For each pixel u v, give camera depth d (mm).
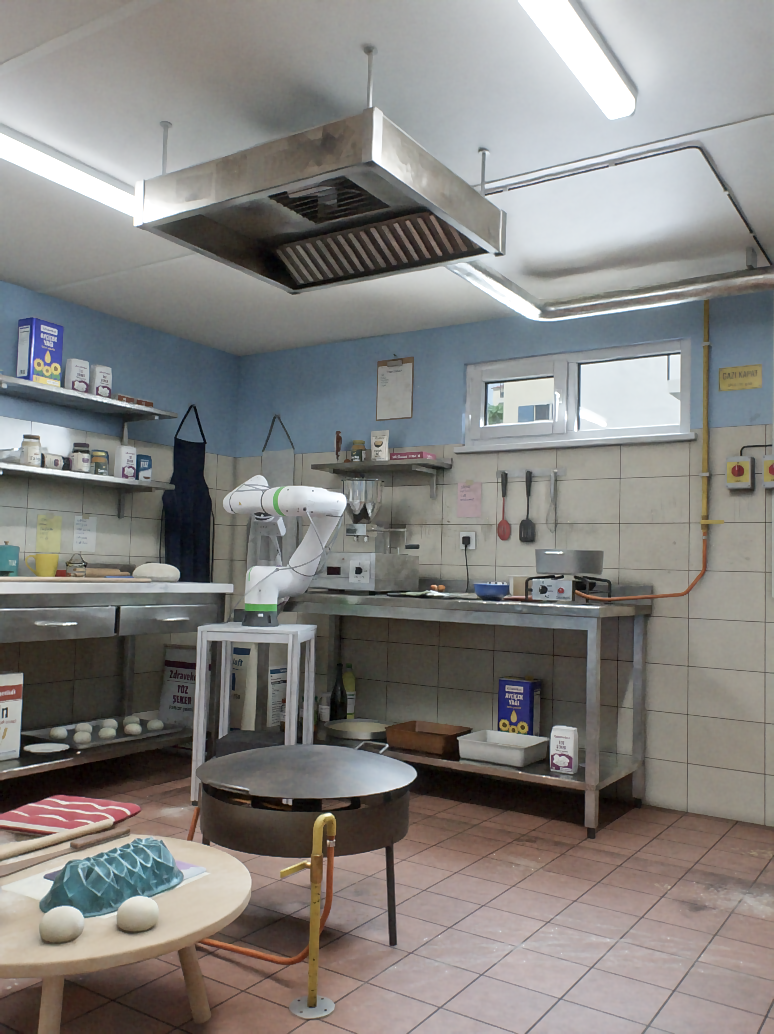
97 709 4361
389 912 2274
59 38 2114
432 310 4209
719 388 3718
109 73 2262
